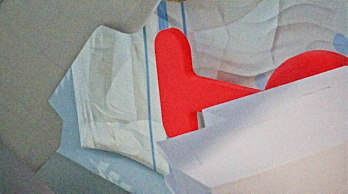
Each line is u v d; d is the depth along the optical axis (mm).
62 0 84
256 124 166
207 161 146
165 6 290
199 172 140
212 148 155
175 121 282
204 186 132
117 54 320
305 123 157
